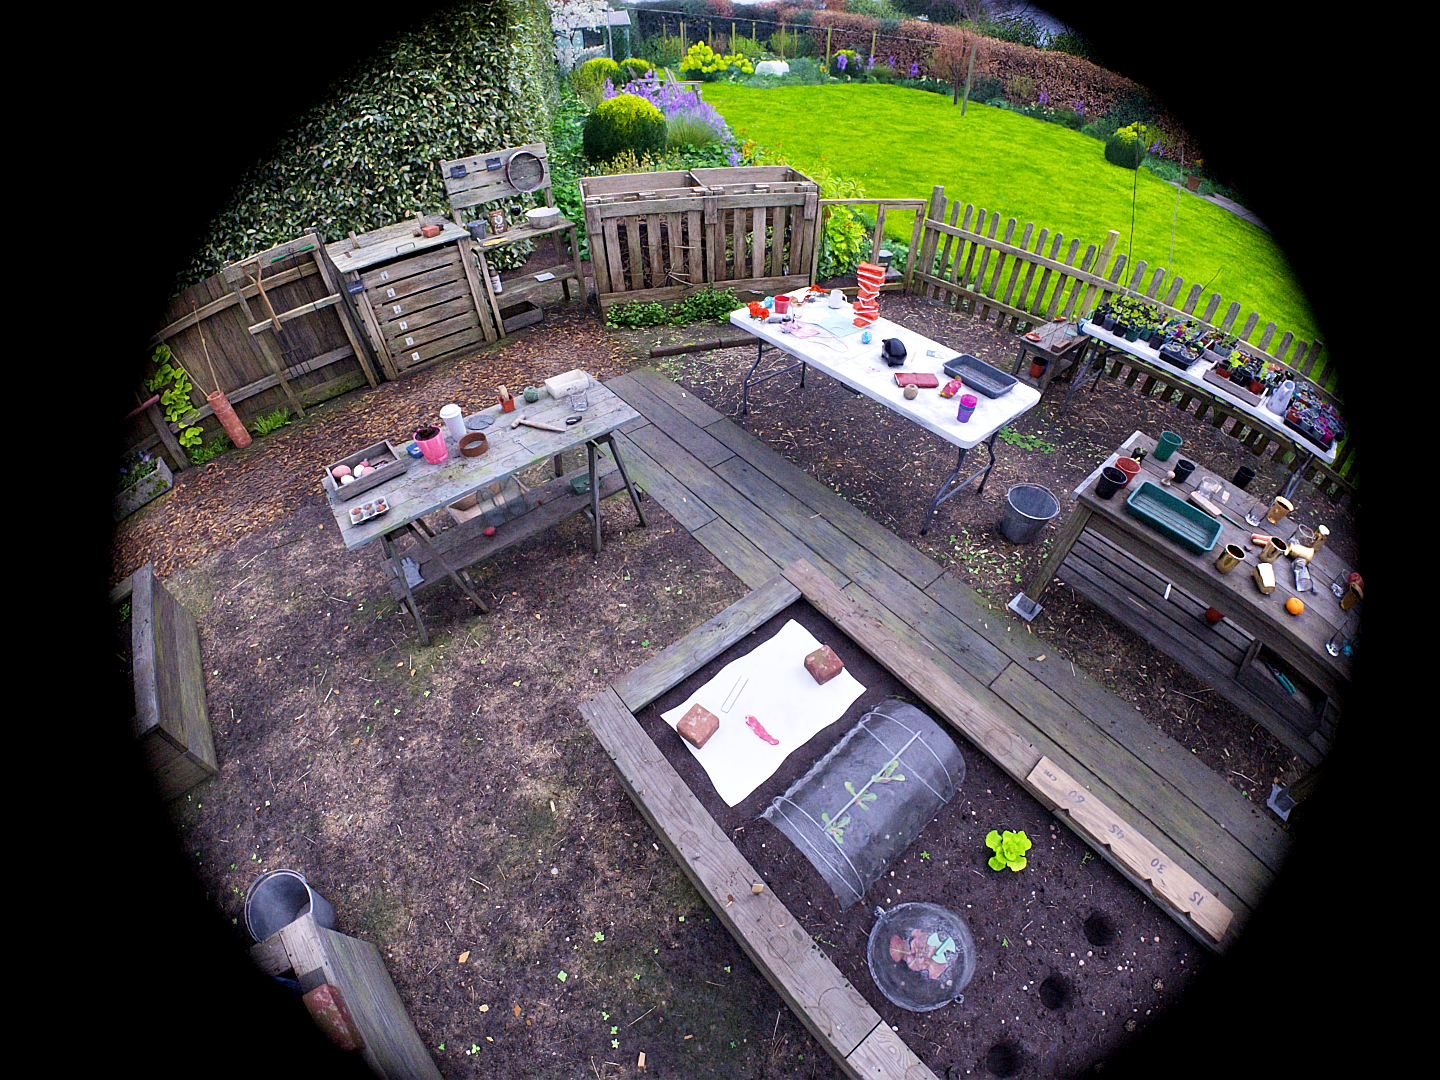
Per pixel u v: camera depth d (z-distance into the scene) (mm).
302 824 2040
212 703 2382
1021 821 1592
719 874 1442
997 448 3787
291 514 3304
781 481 3517
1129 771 2230
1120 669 2582
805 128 11207
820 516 3307
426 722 2379
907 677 1854
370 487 2258
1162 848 1998
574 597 2867
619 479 3051
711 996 1720
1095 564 2702
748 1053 1602
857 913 1431
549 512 2867
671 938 1841
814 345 3215
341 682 2501
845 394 4233
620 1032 1636
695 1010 1689
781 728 1801
